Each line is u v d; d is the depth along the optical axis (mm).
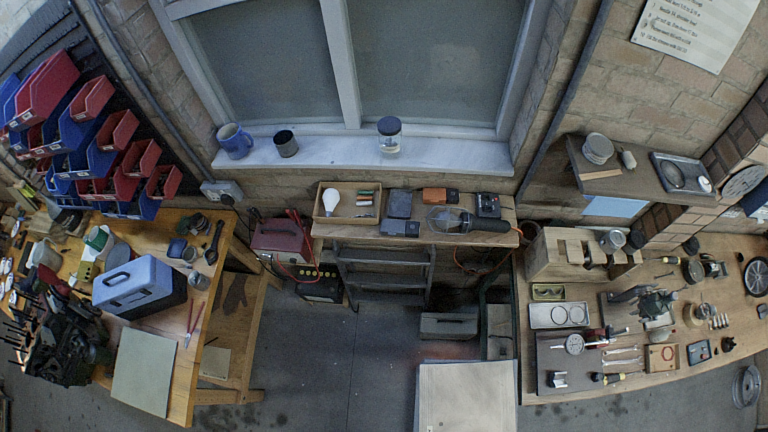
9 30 273
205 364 1328
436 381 831
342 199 964
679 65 448
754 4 235
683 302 896
